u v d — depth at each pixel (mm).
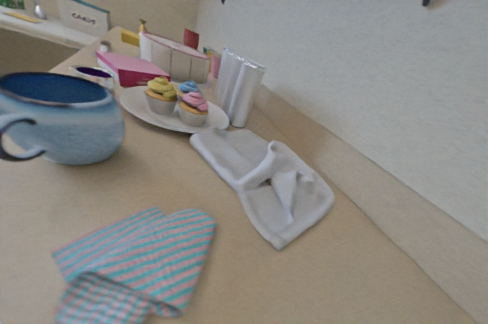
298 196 297
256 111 640
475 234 225
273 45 610
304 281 182
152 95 315
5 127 116
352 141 373
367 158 334
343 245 246
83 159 175
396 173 307
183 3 1514
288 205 246
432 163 267
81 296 110
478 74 229
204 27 1386
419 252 268
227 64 463
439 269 249
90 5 1192
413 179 287
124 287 117
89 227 150
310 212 261
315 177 341
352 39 372
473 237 223
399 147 303
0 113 135
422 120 277
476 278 221
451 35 249
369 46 343
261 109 648
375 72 334
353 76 370
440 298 233
